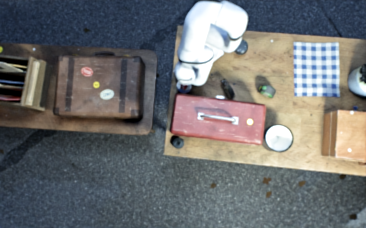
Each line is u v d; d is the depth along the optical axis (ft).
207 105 4.080
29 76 5.090
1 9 7.606
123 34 7.357
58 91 5.246
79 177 7.017
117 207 6.892
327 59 4.549
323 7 7.164
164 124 7.051
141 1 7.429
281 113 4.497
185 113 4.084
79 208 6.936
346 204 6.633
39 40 7.457
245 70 4.600
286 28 7.155
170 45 7.261
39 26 7.499
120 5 7.446
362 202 6.619
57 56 5.827
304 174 6.753
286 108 4.502
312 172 6.749
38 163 7.107
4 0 7.630
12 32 7.519
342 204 6.637
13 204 7.029
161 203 6.850
